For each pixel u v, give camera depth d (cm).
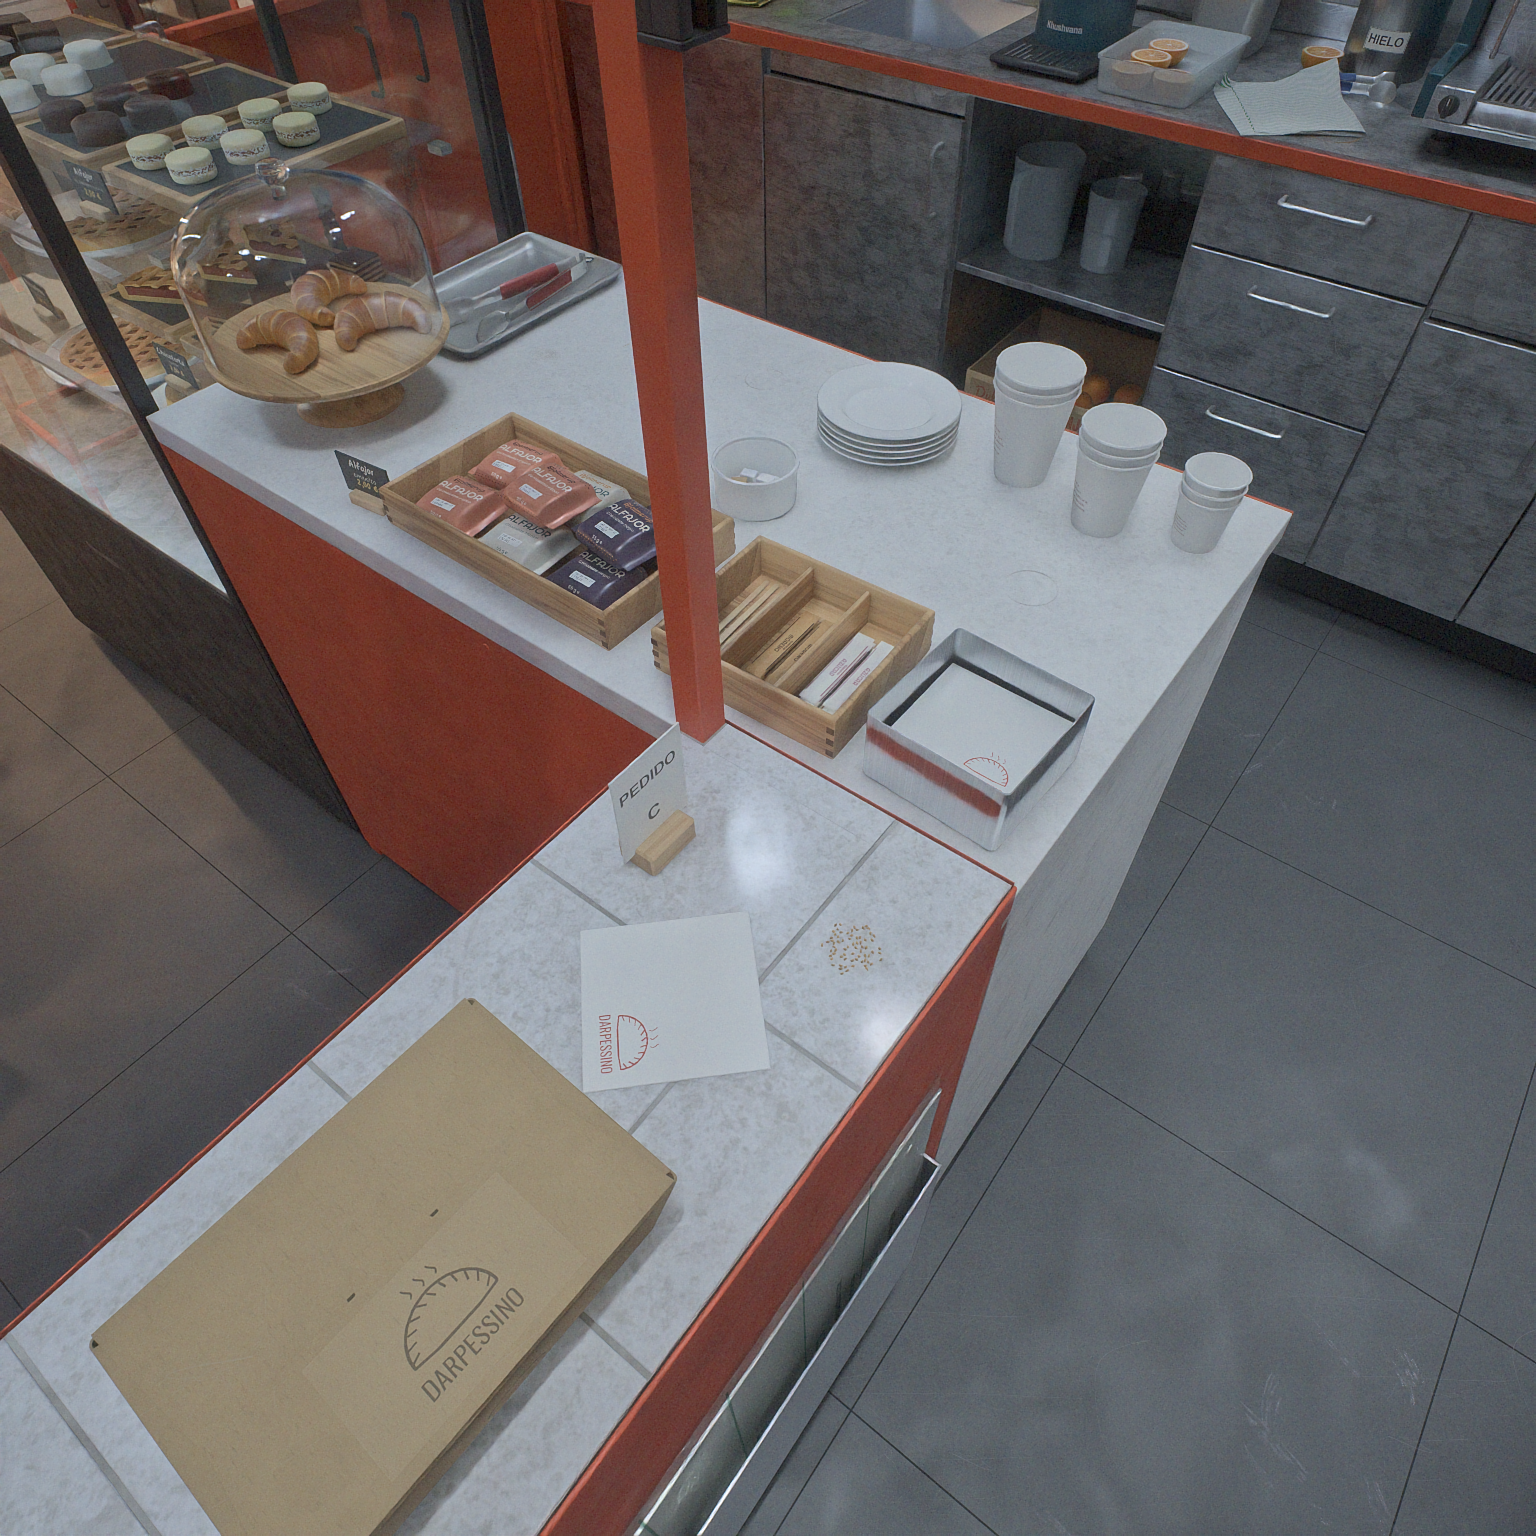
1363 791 202.2
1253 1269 146.9
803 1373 94.3
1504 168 171.7
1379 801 200.6
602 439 122.6
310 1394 48.4
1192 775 205.2
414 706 131.7
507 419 117.9
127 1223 61.3
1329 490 213.7
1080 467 105.3
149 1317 50.7
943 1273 146.9
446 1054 59.4
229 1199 61.9
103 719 217.8
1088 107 195.4
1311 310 191.7
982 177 227.9
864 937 73.0
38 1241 150.9
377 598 117.1
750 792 81.5
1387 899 186.2
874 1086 66.2
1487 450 191.4
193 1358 49.5
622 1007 69.5
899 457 115.2
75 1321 57.7
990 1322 142.8
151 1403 48.5
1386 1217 151.2
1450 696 218.4
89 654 230.6
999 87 202.9
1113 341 268.4
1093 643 99.3
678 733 72.5
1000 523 111.5
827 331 267.1
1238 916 184.2
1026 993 123.4
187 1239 60.4
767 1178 62.4
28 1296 146.1
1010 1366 139.4
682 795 77.4
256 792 204.7
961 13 243.1
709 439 122.4
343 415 124.5
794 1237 70.6
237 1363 49.4
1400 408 196.0
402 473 118.5
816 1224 75.4
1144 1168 156.1
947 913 74.2
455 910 186.6
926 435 113.6
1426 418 194.4
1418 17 189.8
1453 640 223.6
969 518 112.1
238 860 194.2
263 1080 166.3
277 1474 46.4
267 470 119.2
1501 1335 141.2
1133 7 203.1
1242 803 200.6
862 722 92.1
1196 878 189.5
